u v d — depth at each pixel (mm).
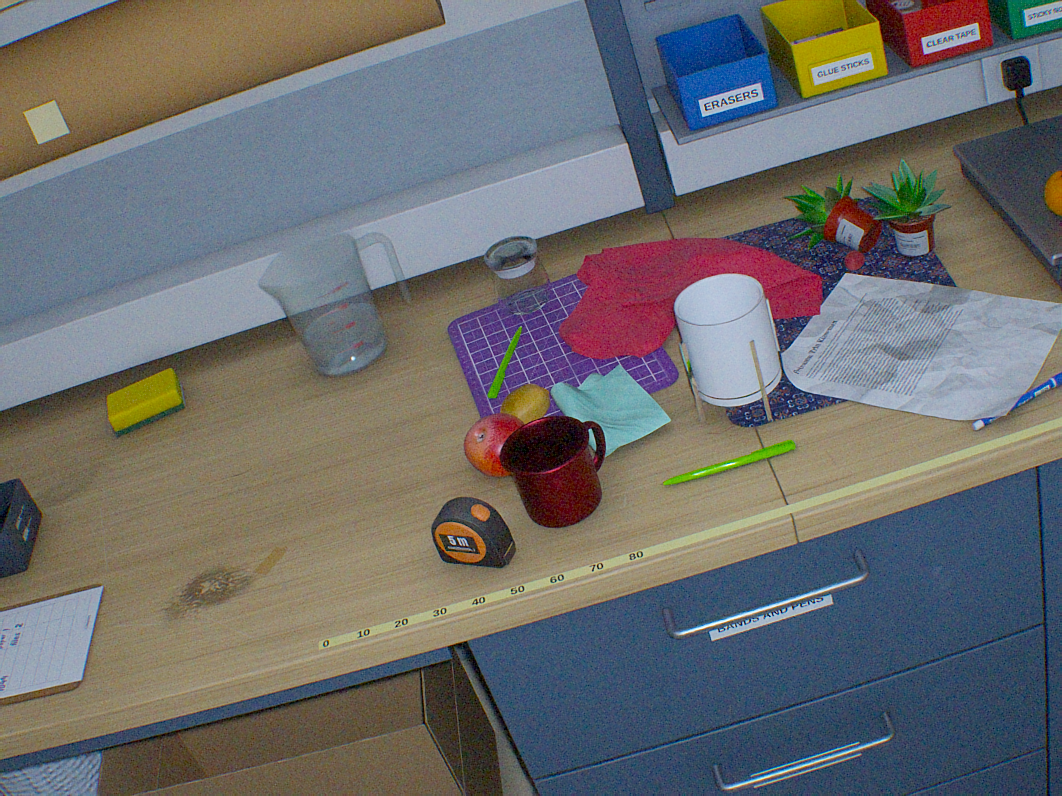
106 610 1443
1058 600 1422
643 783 1499
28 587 1519
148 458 1673
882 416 1348
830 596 1370
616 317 1604
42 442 1784
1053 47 1705
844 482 1286
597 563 1293
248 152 1751
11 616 1474
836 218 1571
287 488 1536
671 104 1683
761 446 1366
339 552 1416
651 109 1783
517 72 1734
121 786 1743
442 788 1689
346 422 1612
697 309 1409
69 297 1832
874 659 1432
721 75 1568
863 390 1384
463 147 1783
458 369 1637
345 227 1751
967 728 1521
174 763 1948
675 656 1391
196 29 1410
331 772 1651
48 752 1391
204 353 1852
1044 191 1444
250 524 1500
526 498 1340
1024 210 1483
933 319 1447
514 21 1696
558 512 1334
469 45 1707
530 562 1322
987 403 1312
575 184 1744
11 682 1377
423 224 1751
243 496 1548
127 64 1418
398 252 1768
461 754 1765
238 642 1342
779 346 1488
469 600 1301
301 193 1792
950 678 1467
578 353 1571
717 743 1475
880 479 1274
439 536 1324
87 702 1326
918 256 1551
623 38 1674
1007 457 1259
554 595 1284
